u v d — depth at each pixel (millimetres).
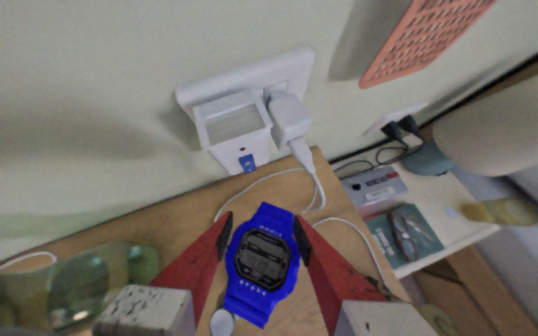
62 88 76
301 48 105
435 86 253
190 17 70
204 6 69
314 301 209
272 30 88
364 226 241
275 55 103
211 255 64
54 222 209
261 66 101
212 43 84
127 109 100
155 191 237
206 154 191
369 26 108
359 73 152
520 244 405
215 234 75
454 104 424
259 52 98
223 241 78
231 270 75
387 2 96
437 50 121
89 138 109
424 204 432
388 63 115
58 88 76
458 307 594
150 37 72
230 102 98
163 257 246
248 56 98
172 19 69
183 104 104
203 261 57
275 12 81
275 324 203
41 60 64
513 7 139
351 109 221
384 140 542
